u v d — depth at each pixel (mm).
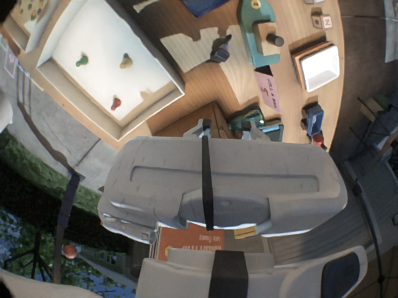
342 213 2060
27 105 642
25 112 678
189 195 77
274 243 2582
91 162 1516
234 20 182
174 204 79
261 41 175
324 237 2041
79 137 1174
